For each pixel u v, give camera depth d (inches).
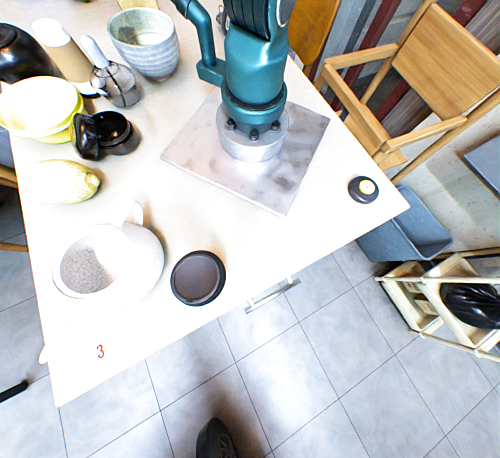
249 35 8.08
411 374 36.10
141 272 9.07
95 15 18.73
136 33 15.30
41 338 33.58
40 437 29.49
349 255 42.83
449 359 37.44
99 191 12.83
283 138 13.07
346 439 32.22
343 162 15.16
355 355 36.43
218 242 12.31
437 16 18.24
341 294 39.92
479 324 27.57
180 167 13.52
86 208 12.38
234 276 11.70
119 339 10.18
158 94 16.02
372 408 33.90
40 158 13.29
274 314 37.69
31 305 35.09
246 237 12.56
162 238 12.12
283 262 12.20
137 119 15.01
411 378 35.88
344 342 37.01
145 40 15.84
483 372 37.14
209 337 35.57
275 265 12.10
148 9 14.35
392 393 34.87
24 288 35.89
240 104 10.47
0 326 33.70
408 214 36.02
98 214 12.31
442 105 20.31
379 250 38.07
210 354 34.71
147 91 16.04
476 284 27.98
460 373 36.78
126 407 31.42
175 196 13.12
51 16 18.20
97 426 30.40
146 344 10.21
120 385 32.29
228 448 27.05
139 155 13.96
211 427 27.86
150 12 14.51
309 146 14.88
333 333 37.38
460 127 19.99
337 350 36.47
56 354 9.78
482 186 25.70
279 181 13.64
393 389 35.09
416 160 25.87
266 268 12.00
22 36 12.66
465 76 17.98
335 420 32.95
